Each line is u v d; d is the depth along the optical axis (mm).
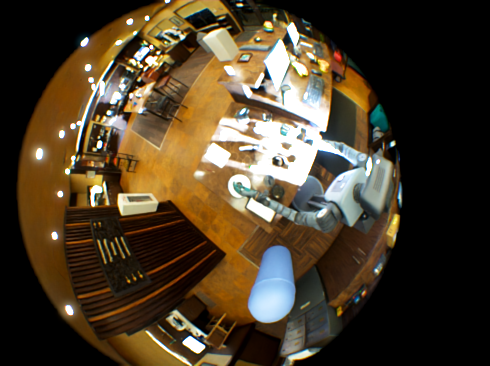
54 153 743
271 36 305
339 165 880
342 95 541
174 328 1415
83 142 3497
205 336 1180
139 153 3512
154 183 2898
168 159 2588
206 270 1360
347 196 226
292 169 688
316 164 1101
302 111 526
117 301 478
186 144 2286
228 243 1798
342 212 246
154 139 2989
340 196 260
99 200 3417
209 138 1991
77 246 572
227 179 963
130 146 4121
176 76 2698
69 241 528
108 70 2125
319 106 436
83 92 1101
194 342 1118
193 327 1342
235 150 921
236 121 906
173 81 2751
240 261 1674
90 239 766
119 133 4796
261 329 1220
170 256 1311
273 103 637
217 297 1884
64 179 1707
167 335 1145
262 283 774
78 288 276
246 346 806
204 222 2048
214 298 1923
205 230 2037
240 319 1545
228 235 1801
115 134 4634
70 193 2596
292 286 628
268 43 364
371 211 78
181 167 2350
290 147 686
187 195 2258
